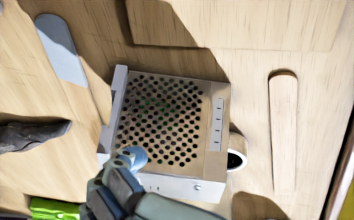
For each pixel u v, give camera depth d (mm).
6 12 370
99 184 253
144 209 210
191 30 348
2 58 420
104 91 446
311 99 423
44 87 451
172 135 383
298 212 636
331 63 380
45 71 429
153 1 328
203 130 387
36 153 570
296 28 335
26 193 680
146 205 210
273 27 337
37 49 404
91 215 257
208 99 404
